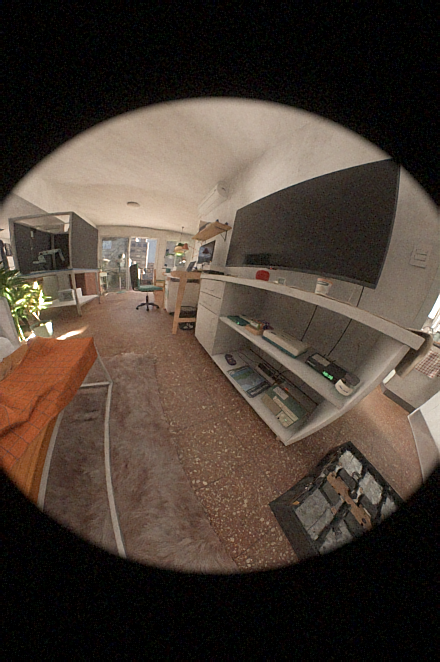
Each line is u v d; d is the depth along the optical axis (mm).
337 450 315
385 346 215
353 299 434
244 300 867
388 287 272
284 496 211
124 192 1029
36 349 224
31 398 122
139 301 2577
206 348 1074
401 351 124
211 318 931
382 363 182
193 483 274
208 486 270
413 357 106
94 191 768
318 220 340
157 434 424
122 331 1245
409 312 211
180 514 150
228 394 767
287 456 394
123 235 2648
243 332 649
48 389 162
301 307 719
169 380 789
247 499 224
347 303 237
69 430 263
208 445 445
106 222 1986
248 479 304
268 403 596
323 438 460
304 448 423
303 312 712
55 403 153
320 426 291
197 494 235
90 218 1546
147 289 1800
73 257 947
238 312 901
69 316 1312
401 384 589
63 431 244
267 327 682
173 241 3628
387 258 238
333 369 369
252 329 651
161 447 373
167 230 3214
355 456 247
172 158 544
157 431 448
